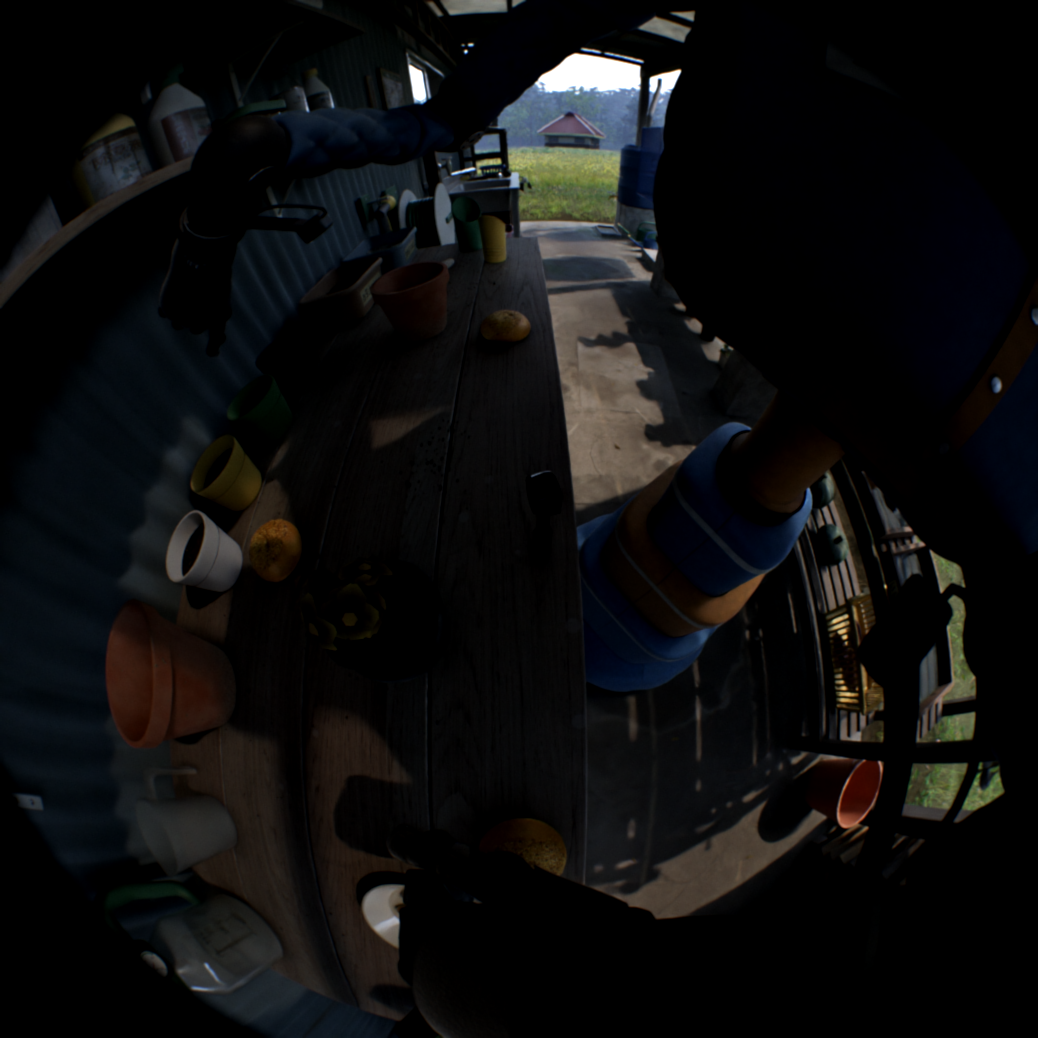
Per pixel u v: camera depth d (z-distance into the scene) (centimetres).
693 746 83.1
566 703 25.1
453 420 39.5
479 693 25.8
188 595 30.0
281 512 34.6
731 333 16.3
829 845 44.4
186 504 33.8
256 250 35.8
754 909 42.4
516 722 24.6
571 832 19.8
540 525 24.7
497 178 149.2
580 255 231.9
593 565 65.6
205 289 14.9
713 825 68.1
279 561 29.0
